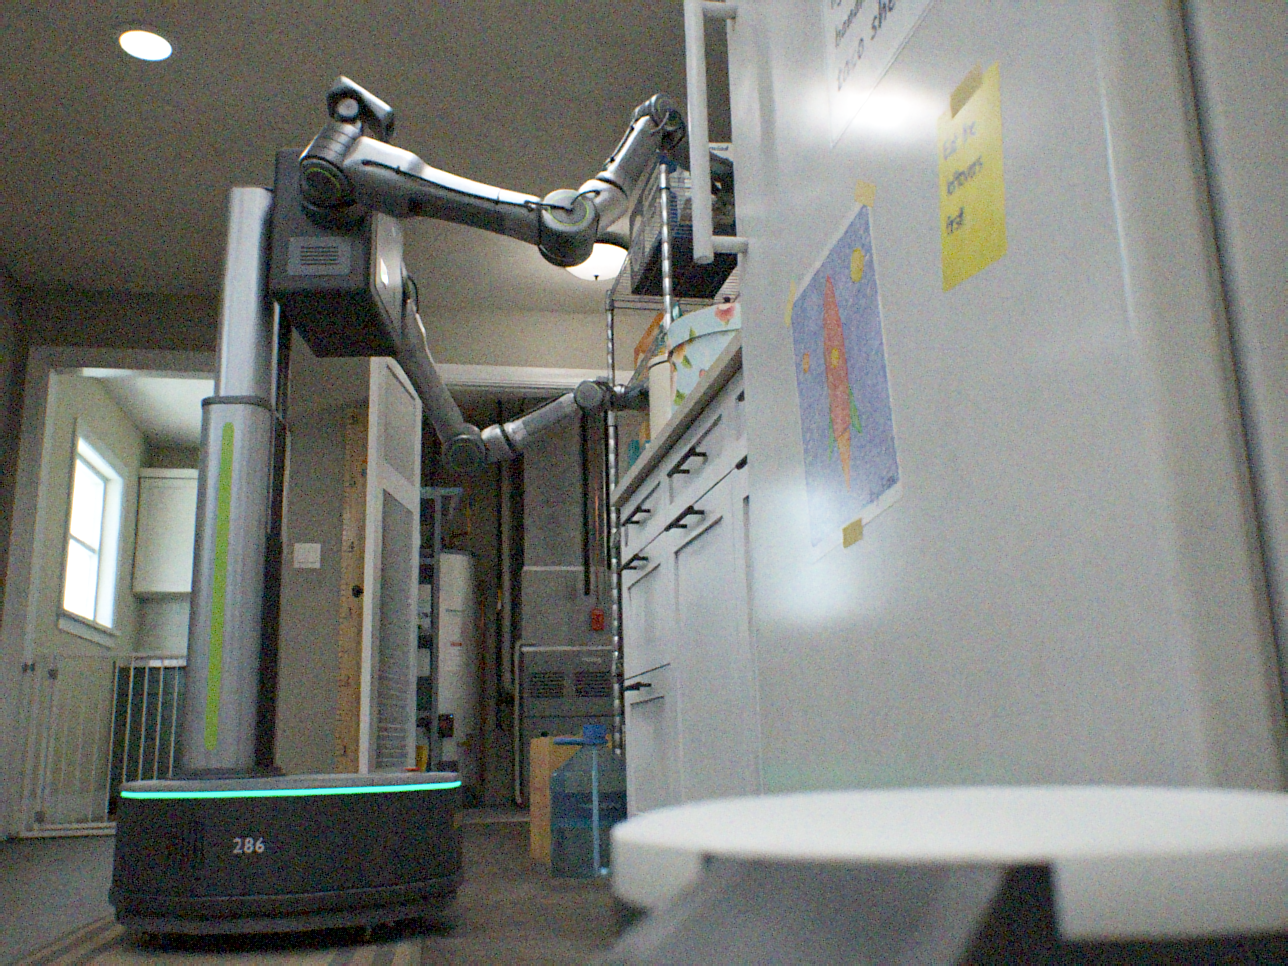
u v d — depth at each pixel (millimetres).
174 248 4952
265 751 2086
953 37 809
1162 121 628
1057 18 677
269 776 2072
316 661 5181
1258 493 598
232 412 2098
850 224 992
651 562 2461
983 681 749
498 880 2763
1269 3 661
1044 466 681
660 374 2507
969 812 214
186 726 1978
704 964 167
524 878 2793
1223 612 567
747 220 1304
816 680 1055
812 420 1077
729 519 1864
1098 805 220
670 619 2271
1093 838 192
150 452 7959
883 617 908
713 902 190
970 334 775
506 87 3820
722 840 218
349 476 5379
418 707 5428
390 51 3609
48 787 4878
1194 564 570
